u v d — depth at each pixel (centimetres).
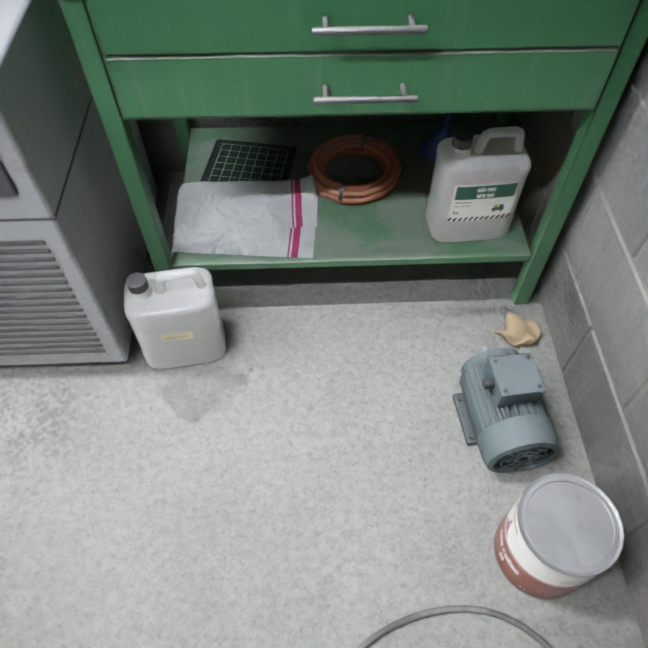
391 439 133.9
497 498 126.3
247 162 159.1
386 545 120.8
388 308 154.6
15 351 134.8
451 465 130.4
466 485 127.9
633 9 91.8
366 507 125.1
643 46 104.3
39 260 110.2
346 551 120.1
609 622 112.8
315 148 162.8
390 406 138.6
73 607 114.1
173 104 102.0
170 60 95.6
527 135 161.0
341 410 137.9
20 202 99.2
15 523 123.0
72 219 110.3
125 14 89.4
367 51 96.5
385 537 121.7
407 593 115.6
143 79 98.0
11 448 132.4
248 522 123.3
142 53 94.4
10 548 120.2
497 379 120.0
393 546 120.7
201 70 97.2
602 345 122.6
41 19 100.0
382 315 153.3
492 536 121.8
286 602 114.7
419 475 129.1
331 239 143.8
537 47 96.3
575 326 134.7
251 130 167.1
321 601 114.8
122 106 101.9
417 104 103.9
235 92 100.6
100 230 124.8
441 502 125.8
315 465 130.4
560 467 130.3
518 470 127.8
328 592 115.7
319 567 118.3
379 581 116.9
